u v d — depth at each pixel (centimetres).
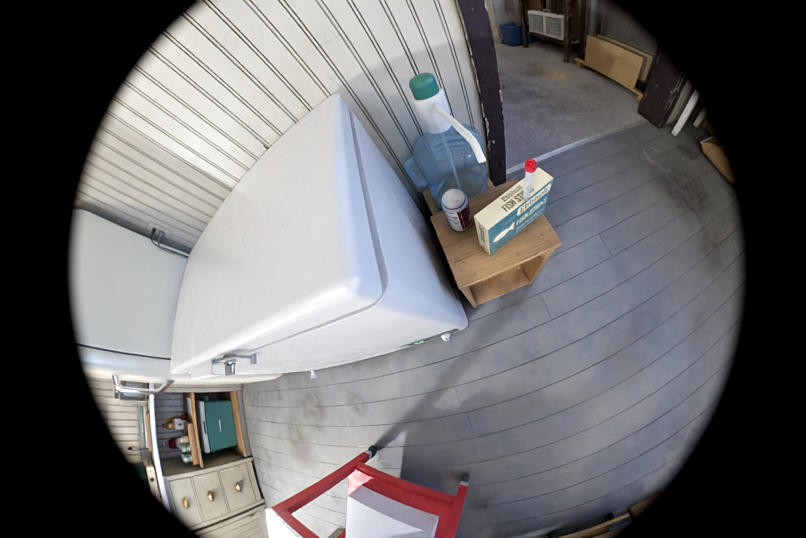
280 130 50.2
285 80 37.6
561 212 86.7
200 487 61.9
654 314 52.9
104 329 25.7
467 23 32.3
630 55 54.2
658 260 57.0
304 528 28.2
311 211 22.1
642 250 62.4
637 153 71.4
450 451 72.8
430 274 47.6
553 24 93.1
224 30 19.0
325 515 77.2
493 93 53.8
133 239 43.8
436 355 92.0
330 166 24.0
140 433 54.6
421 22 32.3
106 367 22.5
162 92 21.6
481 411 74.9
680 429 28.4
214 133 40.5
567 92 104.7
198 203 57.5
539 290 81.8
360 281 17.2
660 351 46.8
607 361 58.6
